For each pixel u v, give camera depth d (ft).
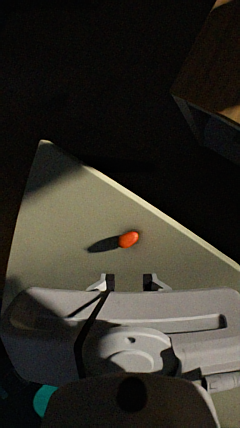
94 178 1.198
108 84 3.553
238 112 0.844
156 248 1.106
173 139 3.256
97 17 3.324
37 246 1.545
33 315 0.445
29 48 4.261
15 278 1.807
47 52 4.032
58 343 0.334
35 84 4.348
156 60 3.070
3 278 6.539
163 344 0.355
